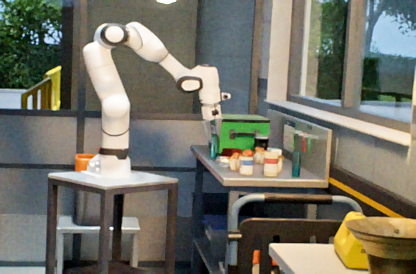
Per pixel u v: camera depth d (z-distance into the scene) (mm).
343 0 29239
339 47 31591
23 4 25703
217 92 3849
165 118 5053
